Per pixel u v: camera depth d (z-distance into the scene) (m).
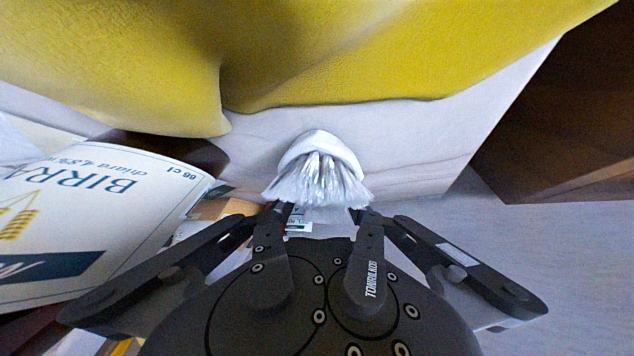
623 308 0.098
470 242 0.154
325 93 0.055
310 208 0.148
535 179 0.112
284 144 0.093
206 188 0.092
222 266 0.305
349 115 0.068
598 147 0.074
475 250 0.148
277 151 0.101
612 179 0.086
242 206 0.251
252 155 0.108
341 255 0.055
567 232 0.129
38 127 0.083
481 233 0.155
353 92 0.054
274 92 0.054
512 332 0.111
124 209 0.056
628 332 0.093
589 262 0.115
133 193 0.059
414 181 0.139
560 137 0.089
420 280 0.153
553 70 0.083
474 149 0.088
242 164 0.123
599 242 0.119
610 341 0.093
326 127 0.076
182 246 0.057
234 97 0.054
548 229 0.135
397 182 0.144
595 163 0.077
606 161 0.073
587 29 0.067
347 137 0.083
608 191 0.103
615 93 0.064
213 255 0.064
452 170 0.114
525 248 0.134
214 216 0.221
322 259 0.053
